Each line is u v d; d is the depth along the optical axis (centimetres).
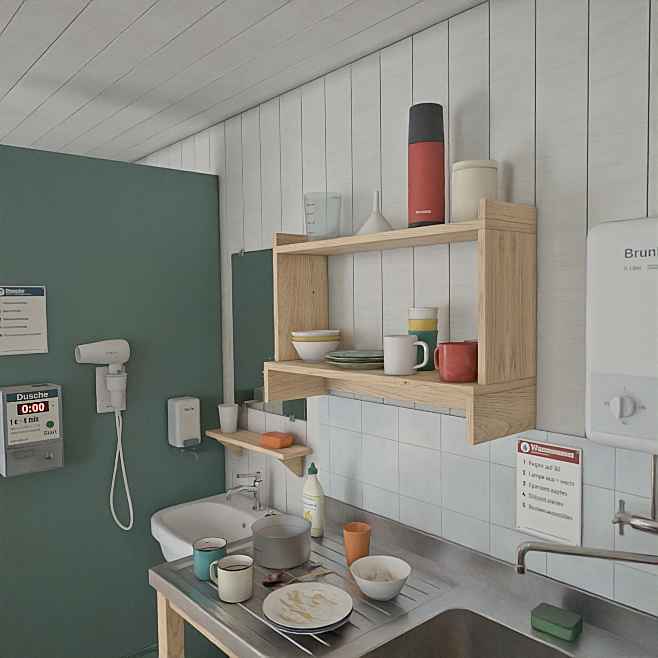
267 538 158.1
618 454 122.7
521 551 114.7
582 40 125.4
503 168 140.9
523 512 139.3
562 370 131.9
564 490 131.3
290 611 132.9
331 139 186.2
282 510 214.7
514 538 142.0
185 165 258.2
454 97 150.5
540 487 135.7
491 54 142.0
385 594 138.5
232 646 127.2
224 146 233.6
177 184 226.4
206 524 224.9
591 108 124.6
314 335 168.6
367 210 175.6
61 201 199.6
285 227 206.1
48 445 188.6
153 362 222.2
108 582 213.7
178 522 219.4
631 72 118.3
